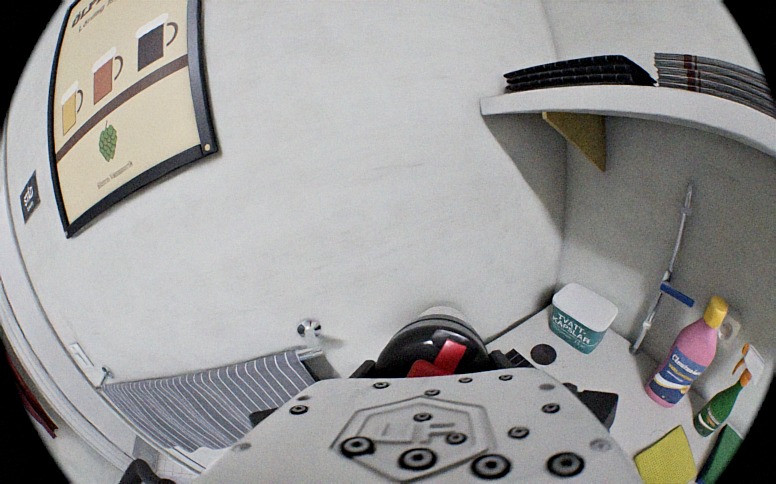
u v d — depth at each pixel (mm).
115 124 188
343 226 391
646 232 349
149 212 266
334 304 432
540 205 532
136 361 309
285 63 277
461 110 389
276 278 379
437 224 448
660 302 305
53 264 160
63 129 115
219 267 339
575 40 340
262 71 270
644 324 344
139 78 183
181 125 245
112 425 474
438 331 133
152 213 269
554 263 635
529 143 462
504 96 321
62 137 119
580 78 223
